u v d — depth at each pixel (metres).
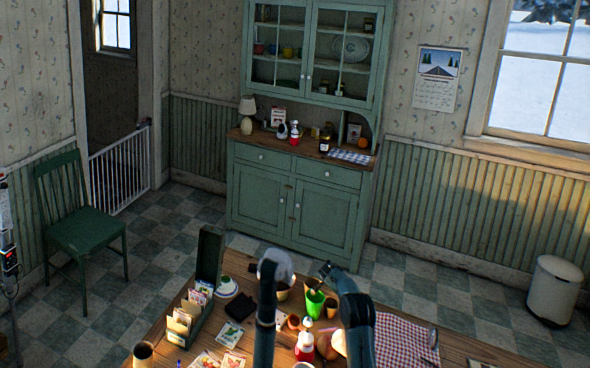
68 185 2.949
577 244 2.800
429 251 3.285
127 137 3.718
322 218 3.175
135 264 3.176
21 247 2.751
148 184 4.149
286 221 3.324
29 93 2.646
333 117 3.404
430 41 2.965
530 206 2.884
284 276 0.957
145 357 1.528
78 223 2.865
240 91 3.803
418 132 3.143
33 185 2.771
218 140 4.030
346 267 3.160
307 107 3.493
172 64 4.099
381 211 3.411
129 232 3.549
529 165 2.820
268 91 3.326
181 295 1.874
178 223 3.696
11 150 2.582
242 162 3.398
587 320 2.768
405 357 1.597
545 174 2.799
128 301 2.826
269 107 3.662
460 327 2.691
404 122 3.176
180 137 4.245
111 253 3.286
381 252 3.390
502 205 2.968
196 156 4.202
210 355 1.586
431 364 1.565
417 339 1.678
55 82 2.830
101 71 4.581
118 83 4.499
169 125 4.279
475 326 2.701
